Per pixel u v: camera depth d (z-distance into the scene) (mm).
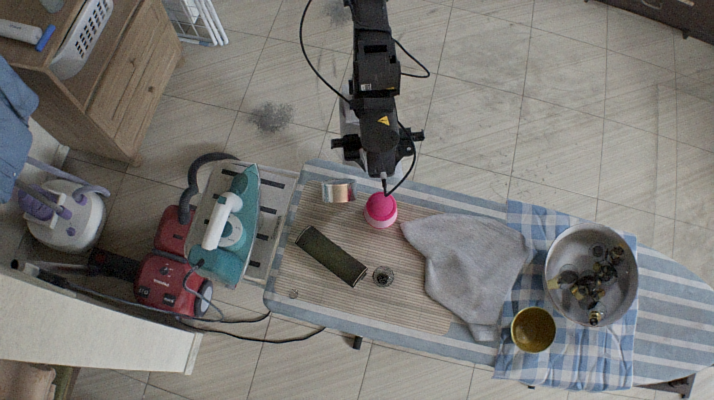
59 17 1438
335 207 1237
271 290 1177
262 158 2254
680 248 2117
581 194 2204
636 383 1100
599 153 2266
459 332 1146
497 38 2460
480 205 1243
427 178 2224
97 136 1921
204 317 2032
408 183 1261
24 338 880
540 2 2541
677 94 2376
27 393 1354
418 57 2420
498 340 1140
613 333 1138
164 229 1943
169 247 1921
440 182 2219
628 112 2337
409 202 1246
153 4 1945
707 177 2230
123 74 1892
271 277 1188
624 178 2227
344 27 2475
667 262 1193
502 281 1179
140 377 1948
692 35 2483
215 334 2011
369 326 1152
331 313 1161
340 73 2391
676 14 2359
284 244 1212
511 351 1130
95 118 1767
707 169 2243
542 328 1123
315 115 2320
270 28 2475
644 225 2154
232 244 1141
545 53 2436
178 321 1875
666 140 2291
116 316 1267
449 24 2484
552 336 1080
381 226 1175
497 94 2358
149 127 2304
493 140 2283
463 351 1132
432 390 1943
